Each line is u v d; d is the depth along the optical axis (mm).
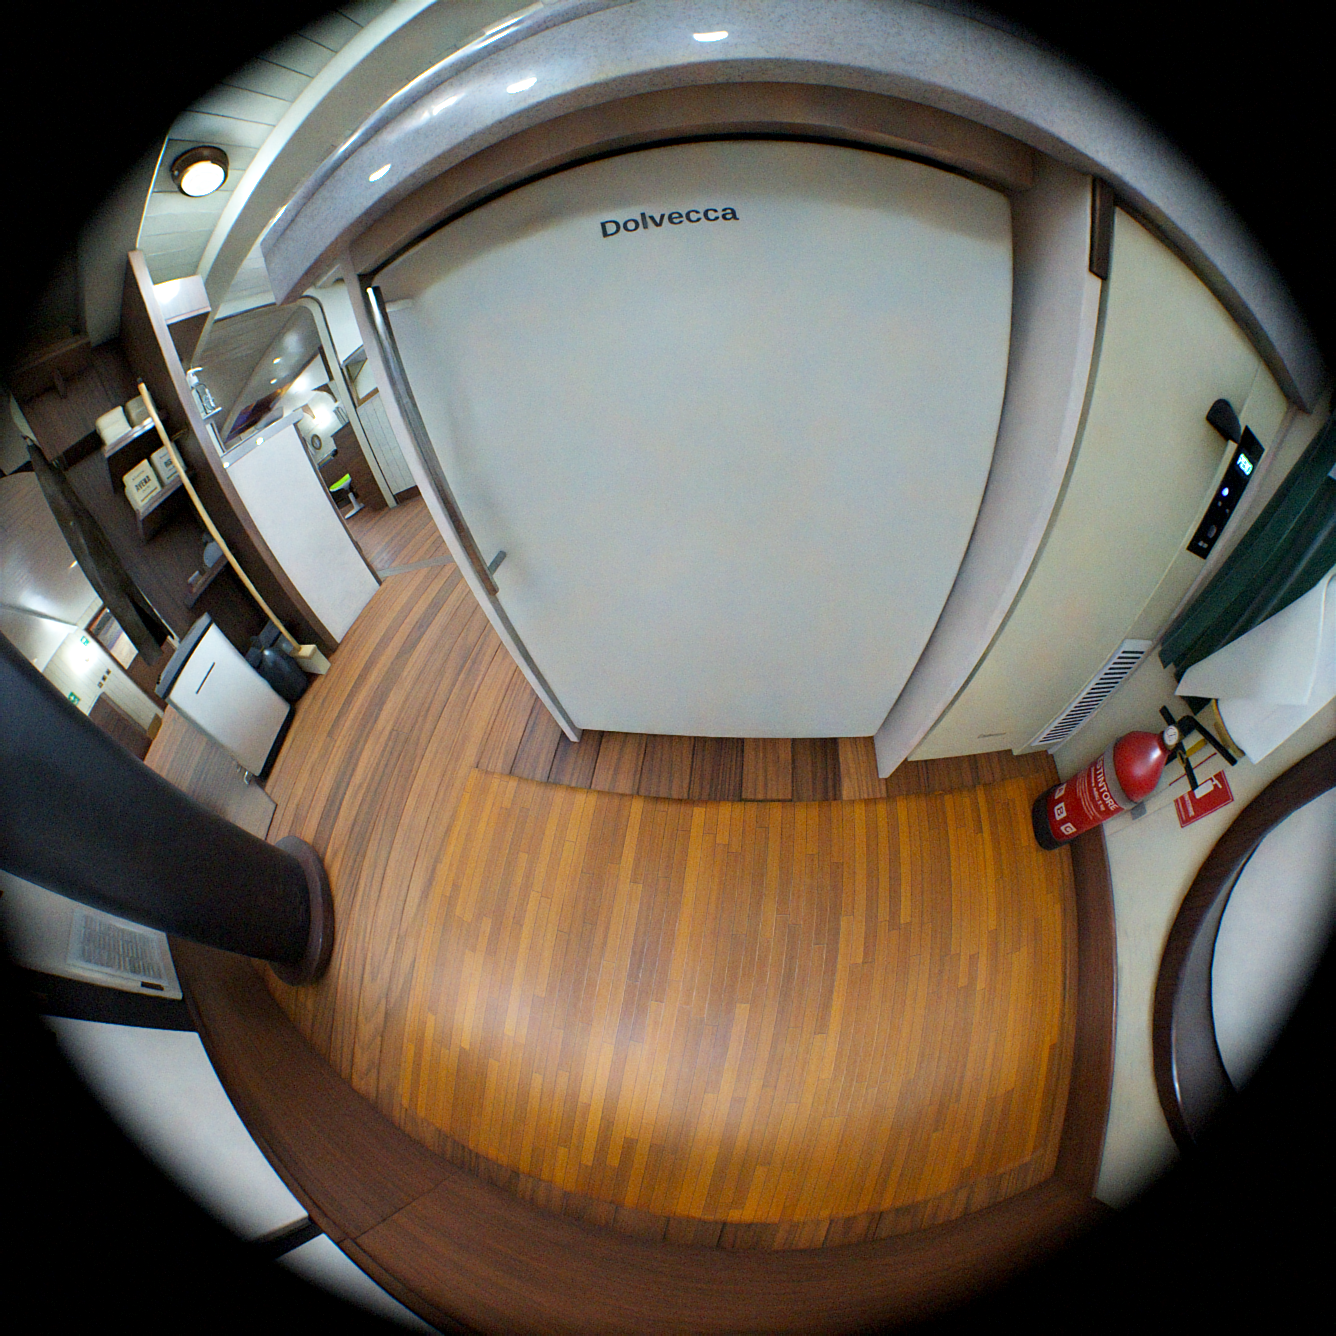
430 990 337
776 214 93
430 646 924
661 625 405
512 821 568
